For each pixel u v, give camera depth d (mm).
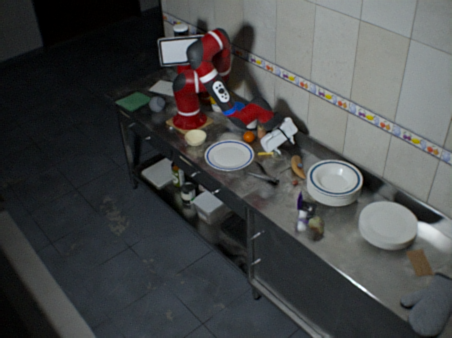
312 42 2385
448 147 2036
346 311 2251
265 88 2833
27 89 5161
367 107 2296
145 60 5563
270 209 2400
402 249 2170
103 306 3016
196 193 3523
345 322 2300
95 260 3309
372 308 2082
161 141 2920
